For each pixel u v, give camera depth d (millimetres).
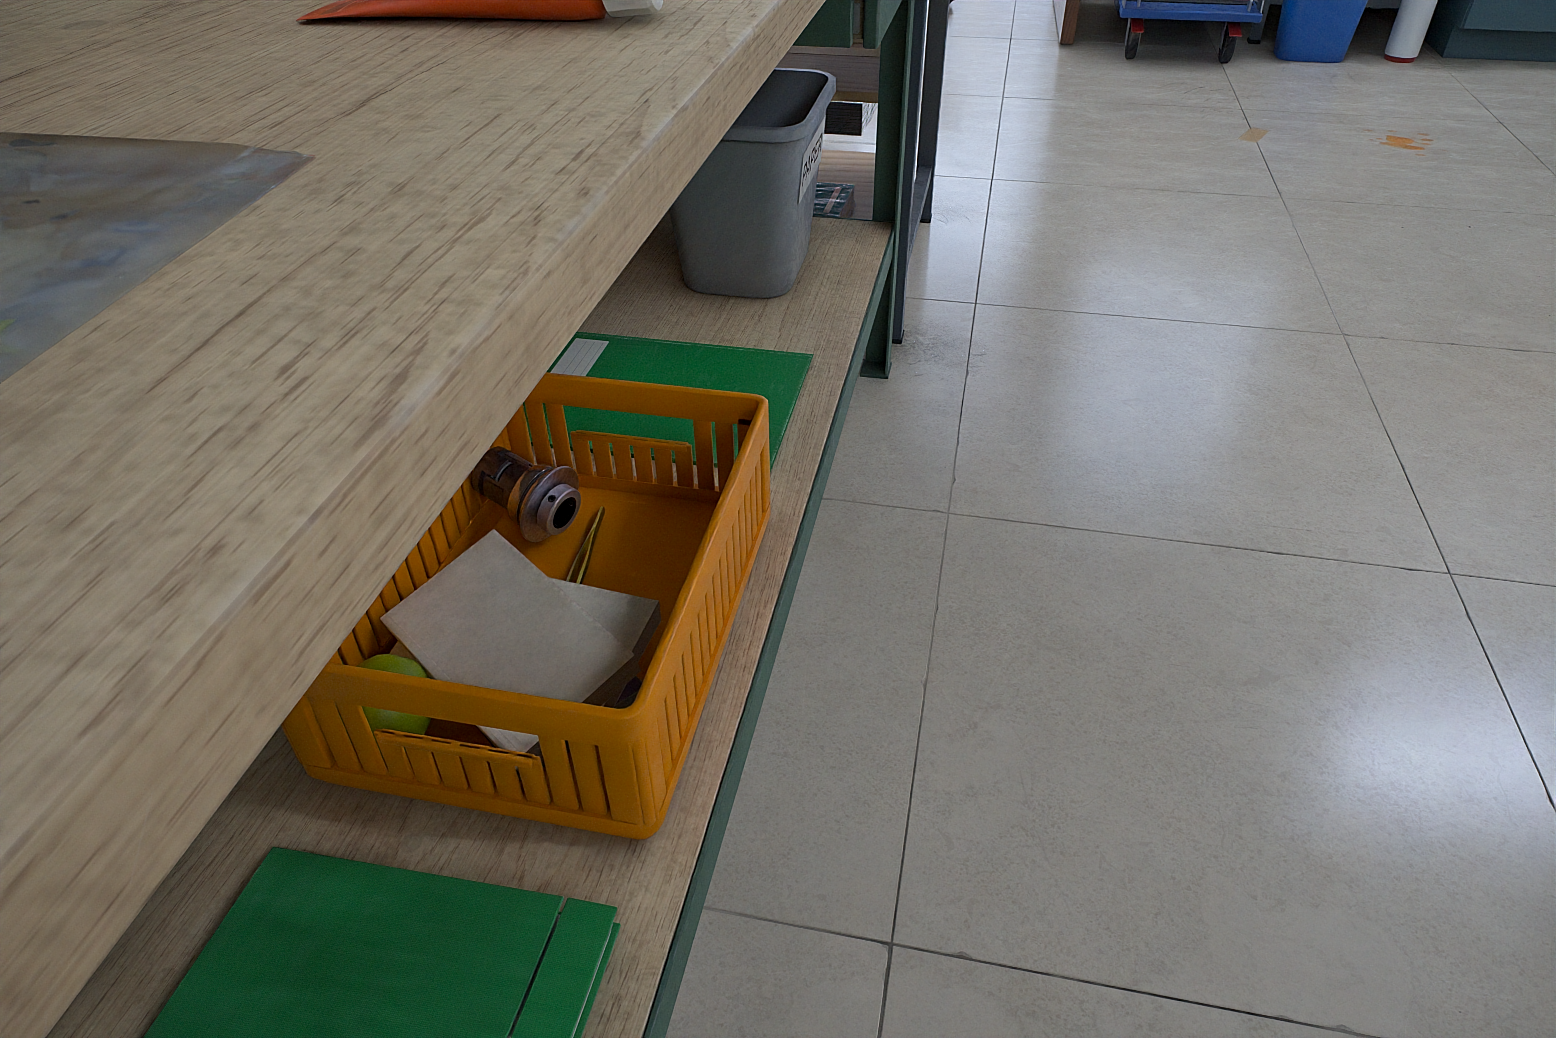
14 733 112
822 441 1033
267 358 176
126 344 180
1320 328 1695
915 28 1371
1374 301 1768
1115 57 2971
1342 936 868
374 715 683
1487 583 1208
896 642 1144
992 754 1021
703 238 1233
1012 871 920
